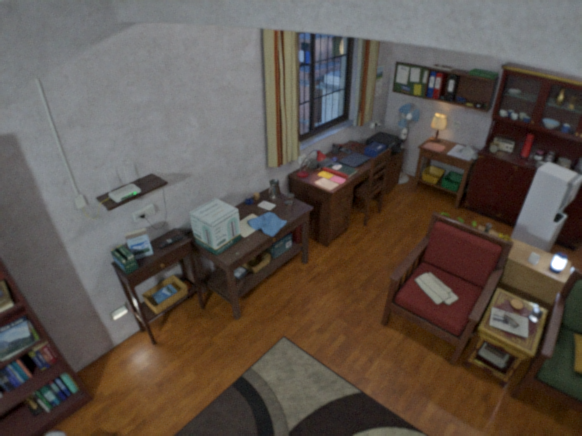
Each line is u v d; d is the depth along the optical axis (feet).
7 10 5.220
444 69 13.861
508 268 9.541
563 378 7.092
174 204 9.647
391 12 3.254
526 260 9.316
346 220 13.701
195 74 8.610
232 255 9.491
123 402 8.389
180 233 9.676
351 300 11.176
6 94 5.724
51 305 7.857
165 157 8.872
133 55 7.258
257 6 4.284
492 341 8.128
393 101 16.849
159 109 8.236
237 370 9.202
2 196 6.279
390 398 8.439
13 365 6.838
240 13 4.518
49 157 6.728
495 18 2.688
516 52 2.699
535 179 10.911
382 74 15.710
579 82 10.545
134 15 6.191
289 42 9.905
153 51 7.561
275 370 9.165
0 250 6.571
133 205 8.668
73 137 6.957
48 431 7.639
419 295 9.415
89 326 8.890
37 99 6.163
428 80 14.465
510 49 2.720
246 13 4.452
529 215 11.478
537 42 2.558
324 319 10.578
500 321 8.171
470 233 9.603
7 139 6.008
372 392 8.597
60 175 7.030
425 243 10.317
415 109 16.276
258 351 9.689
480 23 2.785
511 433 7.450
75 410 8.086
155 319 10.625
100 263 8.519
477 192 14.503
